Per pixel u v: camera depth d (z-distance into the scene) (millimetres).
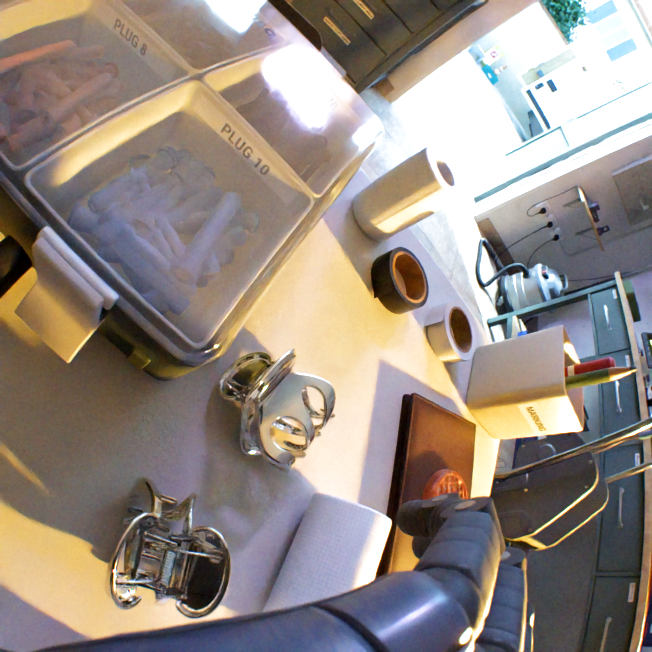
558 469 741
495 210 2293
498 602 56
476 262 2175
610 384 1206
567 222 2089
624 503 871
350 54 1369
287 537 163
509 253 2477
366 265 259
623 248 1988
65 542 99
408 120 2150
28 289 114
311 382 168
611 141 1654
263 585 146
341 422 207
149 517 90
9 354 104
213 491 147
